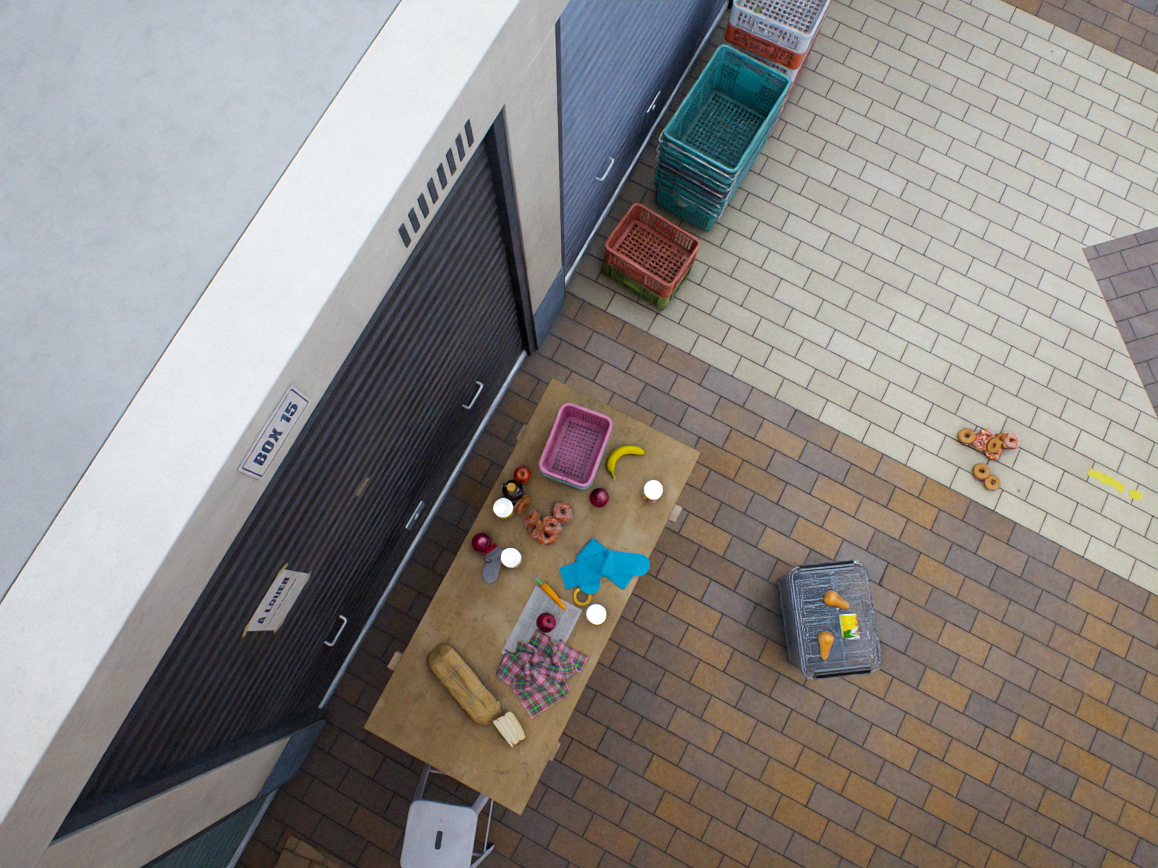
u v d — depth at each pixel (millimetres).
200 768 2565
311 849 3777
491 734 3197
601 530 3361
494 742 3191
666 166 3980
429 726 3202
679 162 3880
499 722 3159
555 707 3219
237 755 2873
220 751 2728
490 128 2242
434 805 3228
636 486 3398
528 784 3160
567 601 3302
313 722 3741
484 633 3275
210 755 2652
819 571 3694
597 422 3315
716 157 4201
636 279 4185
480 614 3290
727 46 3881
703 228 4407
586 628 3281
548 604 3299
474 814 3222
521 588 3312
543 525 3299
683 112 3899
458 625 3281
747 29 3849
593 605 3202
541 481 3400
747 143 4216
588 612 3196
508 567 3328
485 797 3416
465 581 3316
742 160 3760
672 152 3866
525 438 3437
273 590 2506
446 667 3173
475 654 3258
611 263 4200
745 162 3909
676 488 3397
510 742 3144
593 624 3284
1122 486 4159
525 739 3194
